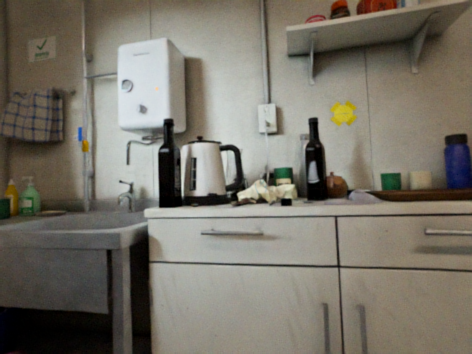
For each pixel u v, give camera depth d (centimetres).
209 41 124.4
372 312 64.6
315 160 86.4
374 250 65.0
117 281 71.3
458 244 61.3
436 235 62.3
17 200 135.2
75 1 141.7
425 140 103.7
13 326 110.9
